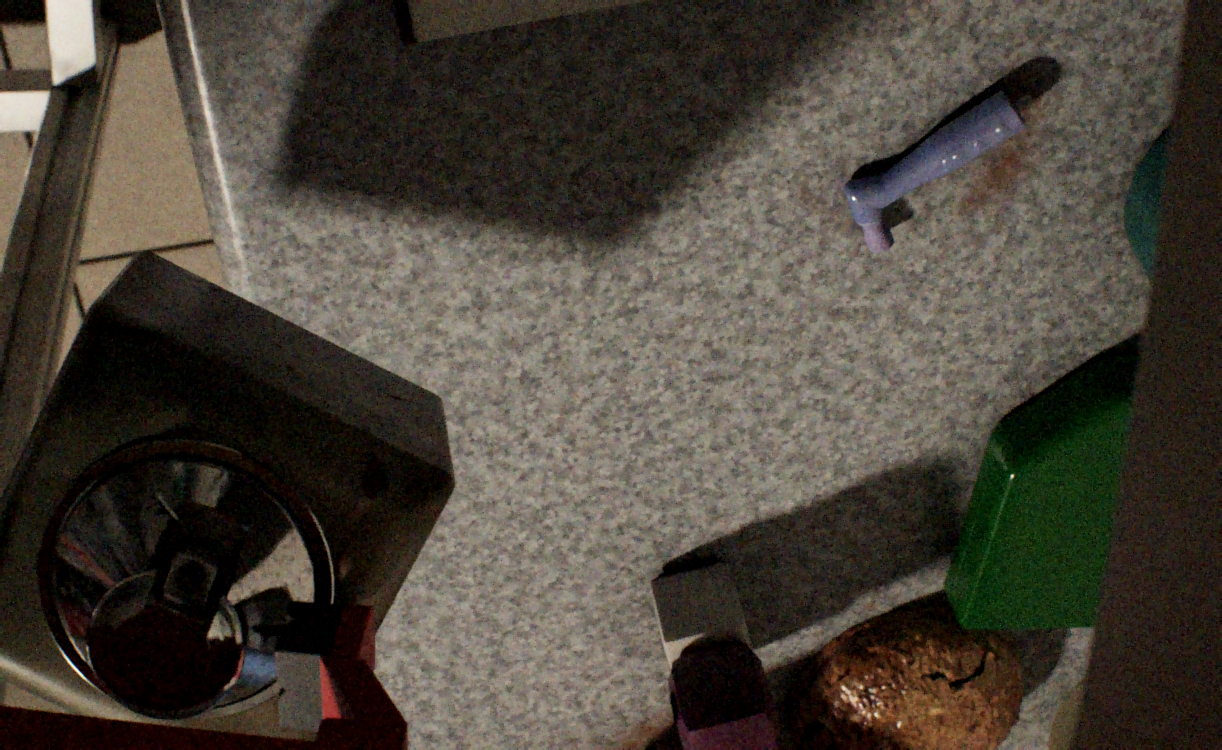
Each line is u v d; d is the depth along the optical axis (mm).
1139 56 408
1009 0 393
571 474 467
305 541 299
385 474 304
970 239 436
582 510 476
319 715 287
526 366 442
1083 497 472
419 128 394
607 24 384
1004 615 499
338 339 428
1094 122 419
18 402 919
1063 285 450
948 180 424
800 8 388
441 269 419
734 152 410
